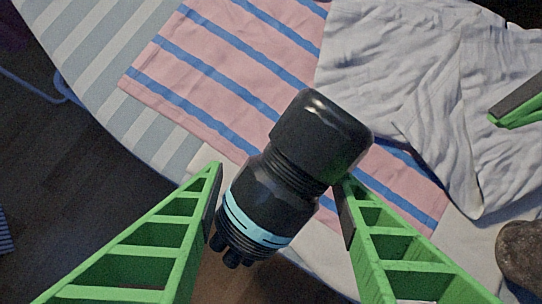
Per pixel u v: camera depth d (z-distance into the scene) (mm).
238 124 260
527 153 270
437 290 82
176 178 251
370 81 275
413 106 273
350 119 92
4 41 578
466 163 267
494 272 268
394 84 277
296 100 101
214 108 260
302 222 110
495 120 78
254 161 112
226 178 254
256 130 261
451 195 267
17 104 1101
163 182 1122
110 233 1078
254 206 106
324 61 273
